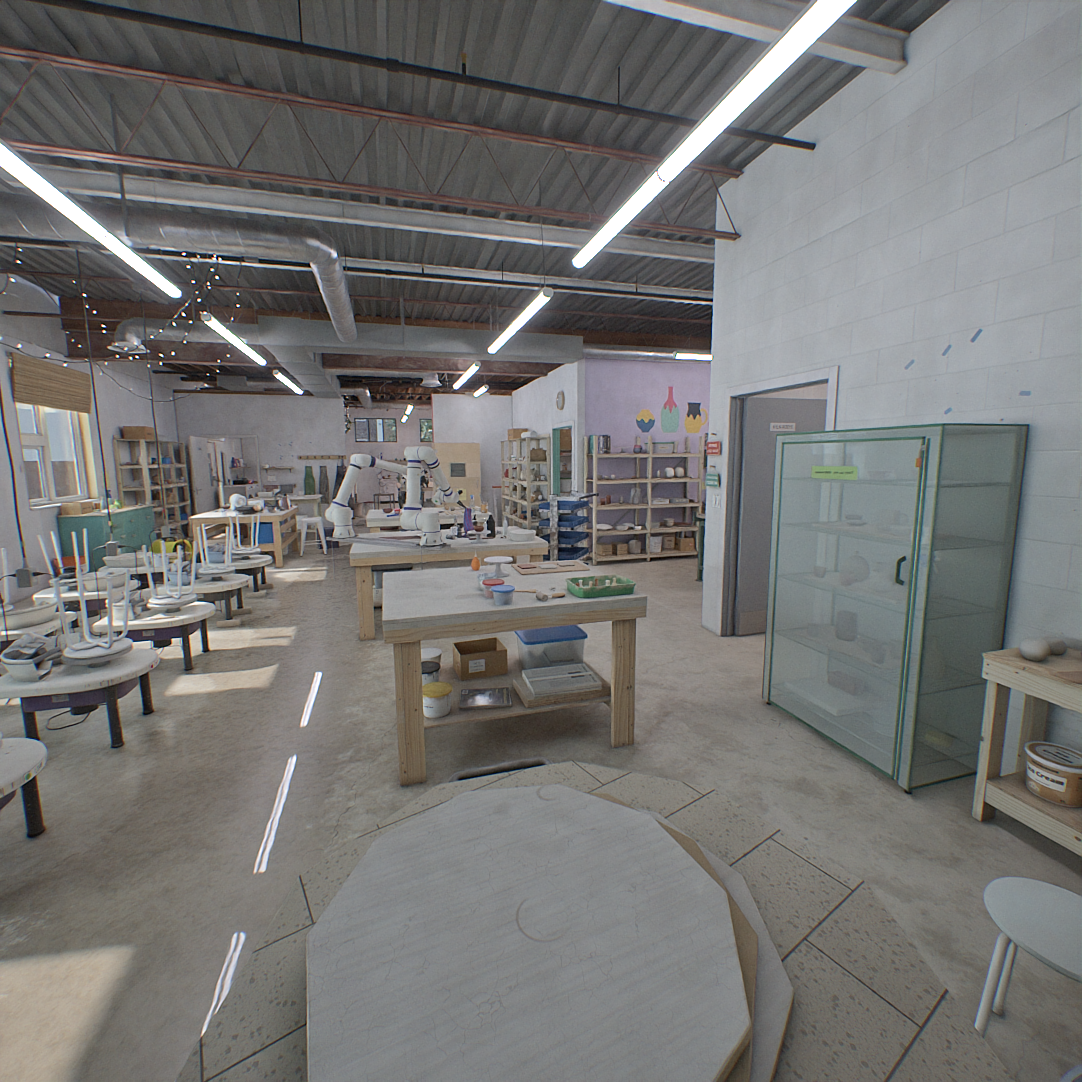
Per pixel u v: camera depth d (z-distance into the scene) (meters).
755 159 3.924
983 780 2.241
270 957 0.574
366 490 19.040
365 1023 0.462
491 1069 0.426
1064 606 2.250
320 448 11.670
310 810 2.373
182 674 3.900
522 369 8.979
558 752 2.822
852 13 2.686
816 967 0.557
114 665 3.006
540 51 2.919
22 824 2.299
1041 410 2.296
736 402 4.339
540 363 9.053
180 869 2.037
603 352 7.360
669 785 0.868
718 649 4.304
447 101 3.320
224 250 3.504
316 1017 0.467
